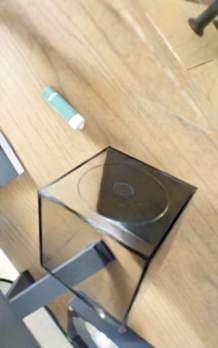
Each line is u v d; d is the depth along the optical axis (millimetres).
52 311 435
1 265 461
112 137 194
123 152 194
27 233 358
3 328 269
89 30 166
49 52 194
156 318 264
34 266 395
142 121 173
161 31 173
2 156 284
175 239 201
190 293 218
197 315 225
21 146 272
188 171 169
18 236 381
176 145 166
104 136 198
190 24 222
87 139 210
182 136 161
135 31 150
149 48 150
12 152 284
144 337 294
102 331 297
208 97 173
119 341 290
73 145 223
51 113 222
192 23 222
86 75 183
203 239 186
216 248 182
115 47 161
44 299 272
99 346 350
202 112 151
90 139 208
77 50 179
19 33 204
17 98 241
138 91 165
